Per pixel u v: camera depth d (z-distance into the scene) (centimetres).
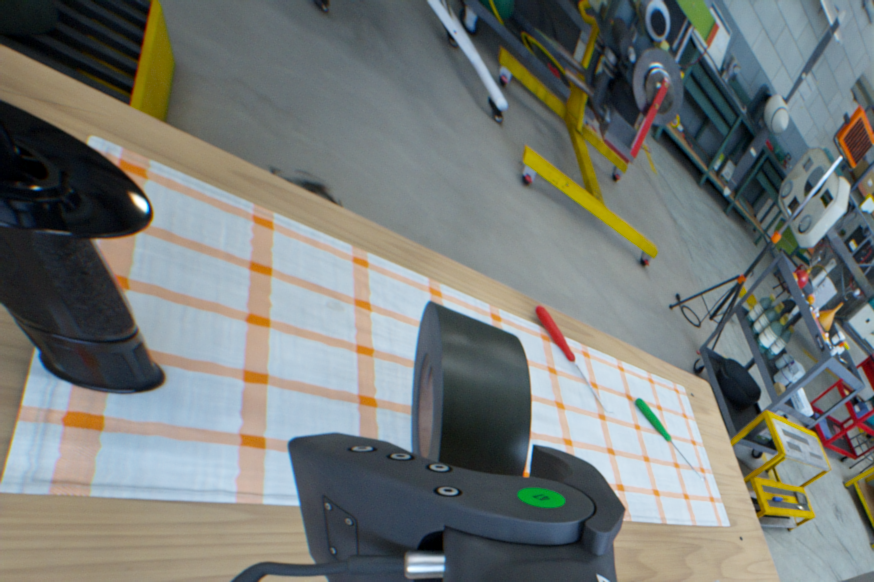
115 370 20.7
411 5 197.2
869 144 196.8
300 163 121.0
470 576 12.2
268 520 24.0
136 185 16.9
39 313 17.5
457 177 169.4
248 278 28.4
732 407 244.7
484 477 14.6
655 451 54.7
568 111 245.7
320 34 147.5
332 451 13.1
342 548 14.1
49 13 80.0
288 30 137.9
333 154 130.5
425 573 13.1
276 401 26.6
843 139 192.0
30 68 24.7
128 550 19.9
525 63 263.9
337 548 14.2
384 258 37.0
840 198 298.7
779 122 404.2
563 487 16.4
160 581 20.2
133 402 21.9
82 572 18.7
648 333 233.1
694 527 54.2
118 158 25.9
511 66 221.7
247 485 23.9
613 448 48.8
